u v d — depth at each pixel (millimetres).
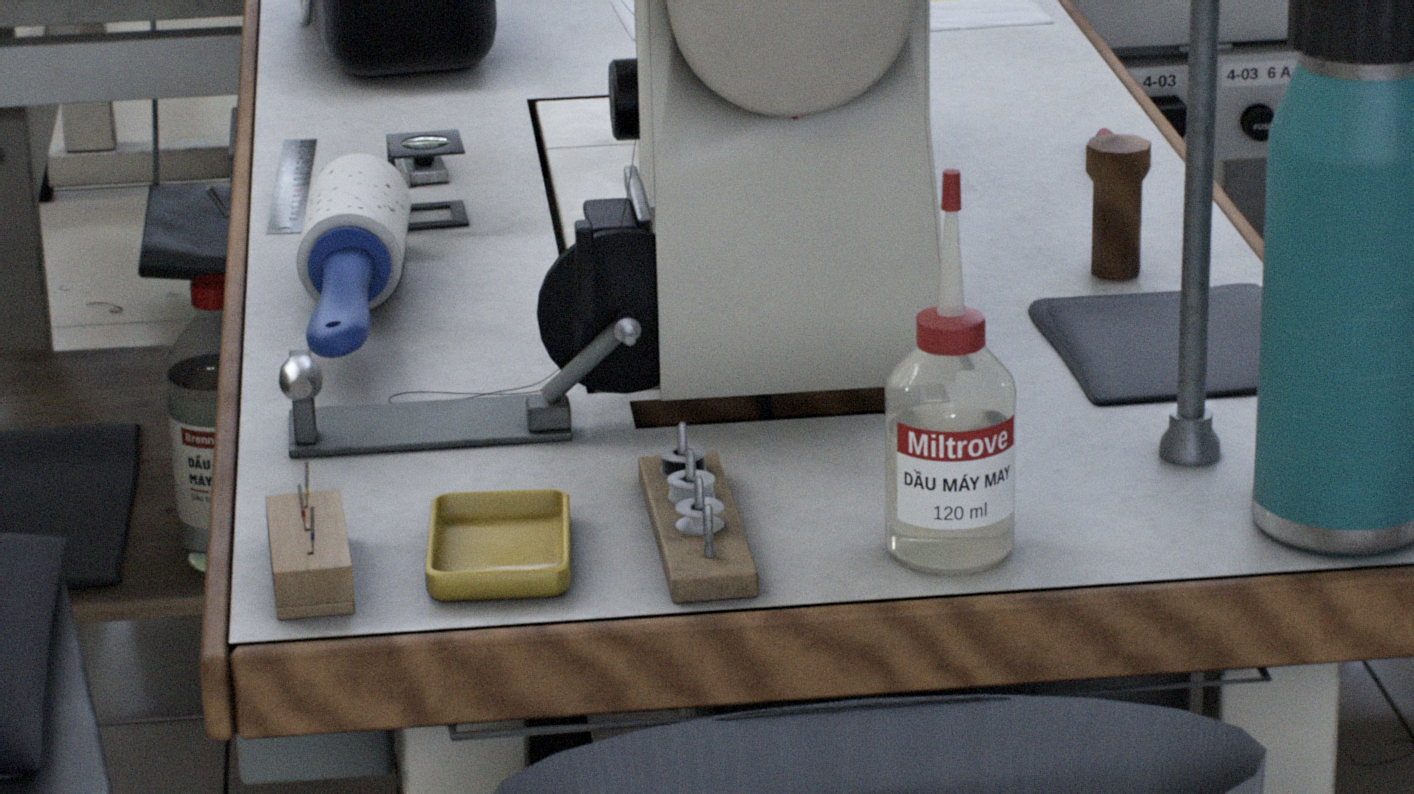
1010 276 1741
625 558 1429
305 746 1448
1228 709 1445
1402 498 1406
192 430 2632
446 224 1830
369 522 1469
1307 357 1385
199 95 2430
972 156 1927
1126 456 1519
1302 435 1398
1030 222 1819
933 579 1403
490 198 1876
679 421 1600
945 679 1390
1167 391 1583
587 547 1440
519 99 2050
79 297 3925
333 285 1656
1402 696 2919
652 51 1503
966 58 2111
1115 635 1392
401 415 1572
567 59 2128
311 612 1380
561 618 1376
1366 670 2966
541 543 1438
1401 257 1362
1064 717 1398
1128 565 1411
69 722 1951
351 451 1539
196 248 3805
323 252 1695
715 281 1548
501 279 1753
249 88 2084
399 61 2085
